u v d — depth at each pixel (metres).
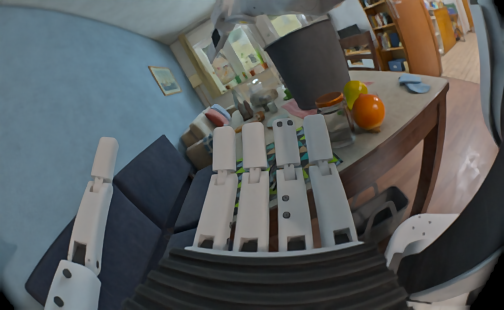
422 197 0.360
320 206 0.066
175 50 3.101
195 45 3.125
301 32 0.409
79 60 0.770
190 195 1.154
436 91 0.200
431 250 0.095
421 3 0.662
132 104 1.306
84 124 0.729
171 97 2.182
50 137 0.457
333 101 0.270
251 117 0.902
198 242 0.064
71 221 0.372
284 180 0.082
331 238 0.051
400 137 0.228
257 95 0.982
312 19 2.871
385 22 1.339
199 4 2.130
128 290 0.381
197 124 1.881
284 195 0.075
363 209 0.581
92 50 0.931
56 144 0.488
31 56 0.321
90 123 0.781
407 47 0.909
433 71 0.948
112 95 1.078
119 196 0.689
